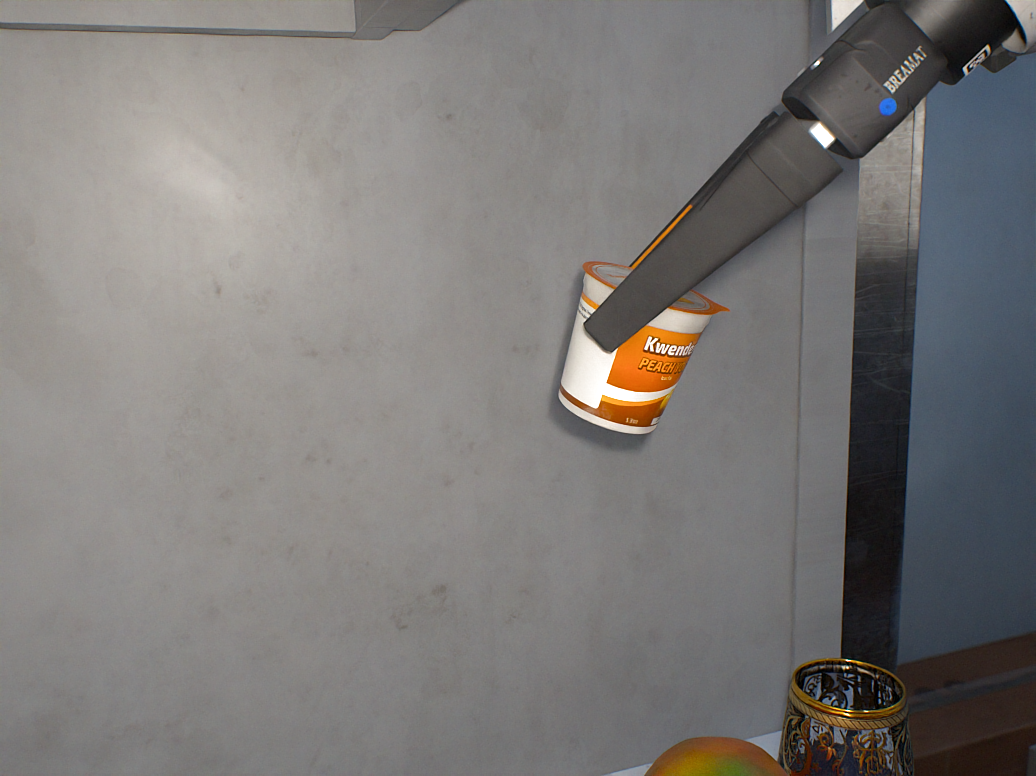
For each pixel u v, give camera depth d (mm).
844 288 675
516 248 591
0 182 489
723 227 377
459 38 556
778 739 717
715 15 608
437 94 557
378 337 571
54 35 486
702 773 539
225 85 517
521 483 621
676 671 690
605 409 443
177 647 563
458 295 583
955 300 2070
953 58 373
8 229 494
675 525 667
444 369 589
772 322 664
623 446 641
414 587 608
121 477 535
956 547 2201
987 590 2260
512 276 593
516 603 635
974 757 1843
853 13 638
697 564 679
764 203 363
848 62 342
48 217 500
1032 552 2288
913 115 732
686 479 663
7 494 517
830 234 663
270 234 539
